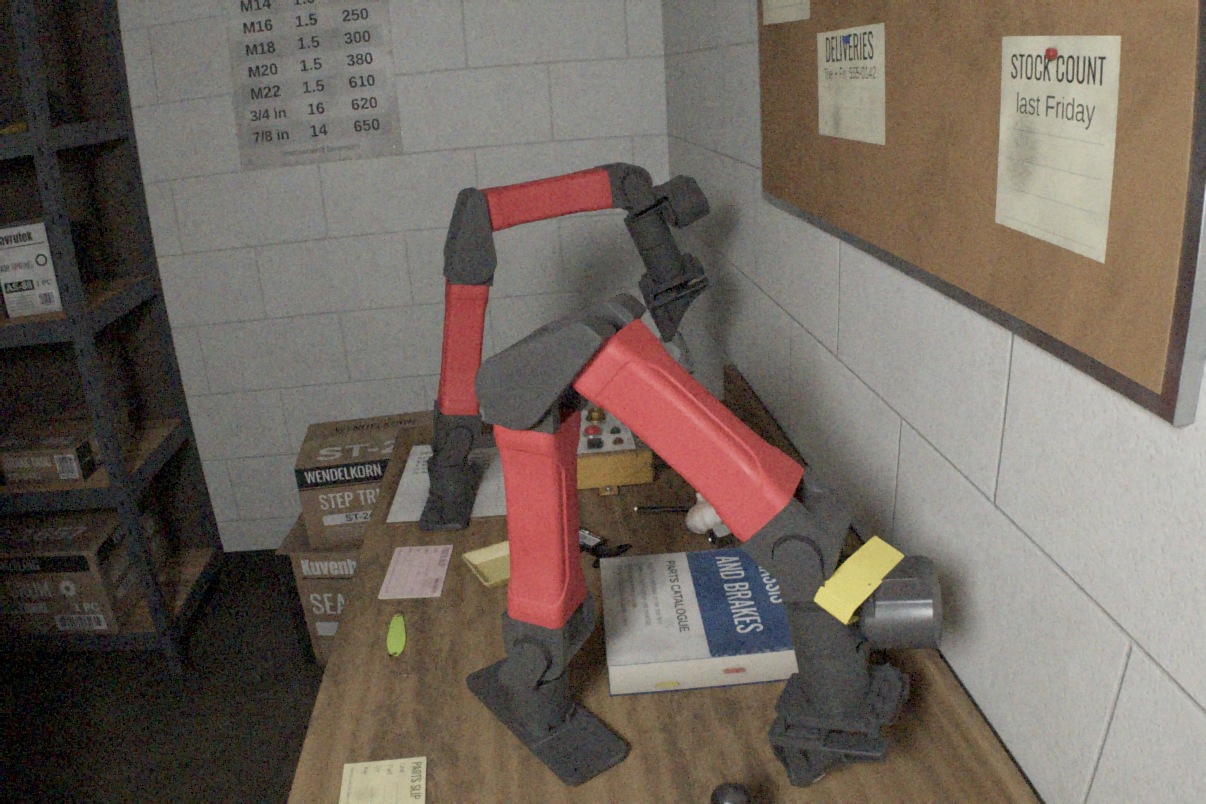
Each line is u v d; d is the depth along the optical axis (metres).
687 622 0.938
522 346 0.655
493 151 2.196
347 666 0.953
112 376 2.269
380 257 2.258
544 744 0.804
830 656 0.660
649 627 0.934
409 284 2.290
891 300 0.899
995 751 0.673
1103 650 0.552
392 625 1.023
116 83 2.012
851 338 1.032
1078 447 0.577
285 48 2.051
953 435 0.779
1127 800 0.518
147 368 2.273
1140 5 0.429
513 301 2.333
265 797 1.690
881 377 0.947
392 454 1.517
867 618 0.637
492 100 2.152
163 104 2.065
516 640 0.785
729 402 1.629
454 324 1.225
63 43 1.963
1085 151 0.504
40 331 1.758
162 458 2.132
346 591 2.053
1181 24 0.399
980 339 0.712
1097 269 0.509
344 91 2.103
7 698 1.970
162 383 2.291
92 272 2.168
